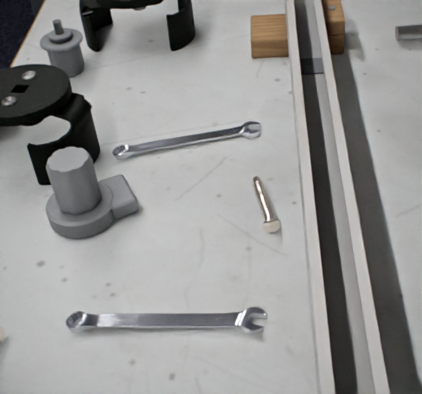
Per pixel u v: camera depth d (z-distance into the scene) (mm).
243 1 713
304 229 408
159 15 702
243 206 470
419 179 478
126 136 543
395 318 388
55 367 380
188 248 443
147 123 555
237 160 510
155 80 605
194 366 374
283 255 432
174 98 581
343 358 345
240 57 625
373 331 324
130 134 545
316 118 506
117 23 695
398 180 479
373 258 425
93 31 637
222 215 465
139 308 408
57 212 455
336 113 463
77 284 426
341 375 338
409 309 393
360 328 359
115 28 687
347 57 611
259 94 576
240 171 499
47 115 484
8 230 469
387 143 512
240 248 440
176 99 579
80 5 634
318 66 559
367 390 330
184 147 527
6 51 2576
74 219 448
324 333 325
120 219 469
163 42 658
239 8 701
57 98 488
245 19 682
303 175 416
